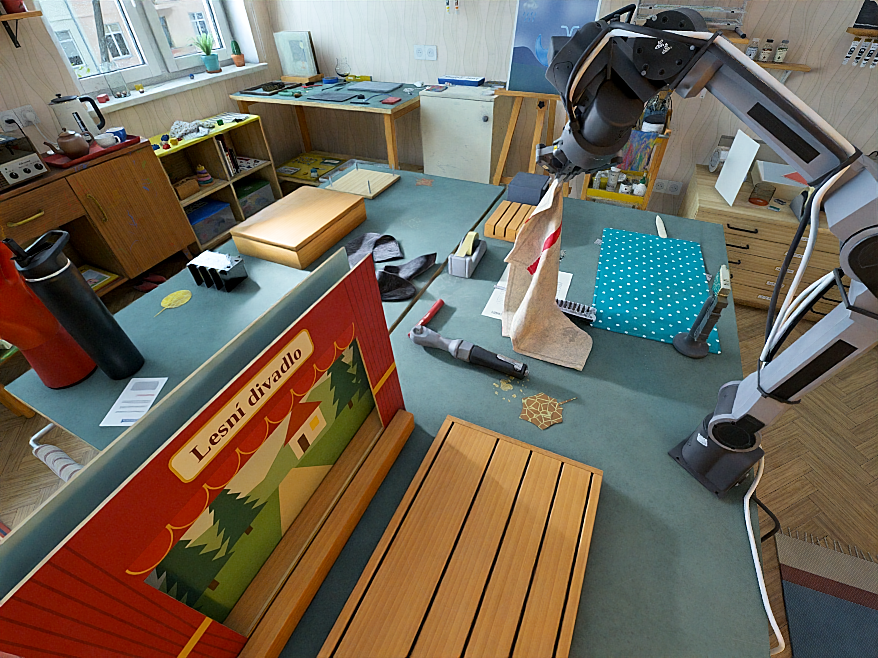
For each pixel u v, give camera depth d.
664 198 2.561
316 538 0.521
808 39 1.824
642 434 0.672
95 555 0.265
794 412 1.587
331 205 1.174
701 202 1.873
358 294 0.490
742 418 0.504
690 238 1.146
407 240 1.160
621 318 0.889
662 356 0.804
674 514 0.572
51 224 1.724
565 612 0.465
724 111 2.145
